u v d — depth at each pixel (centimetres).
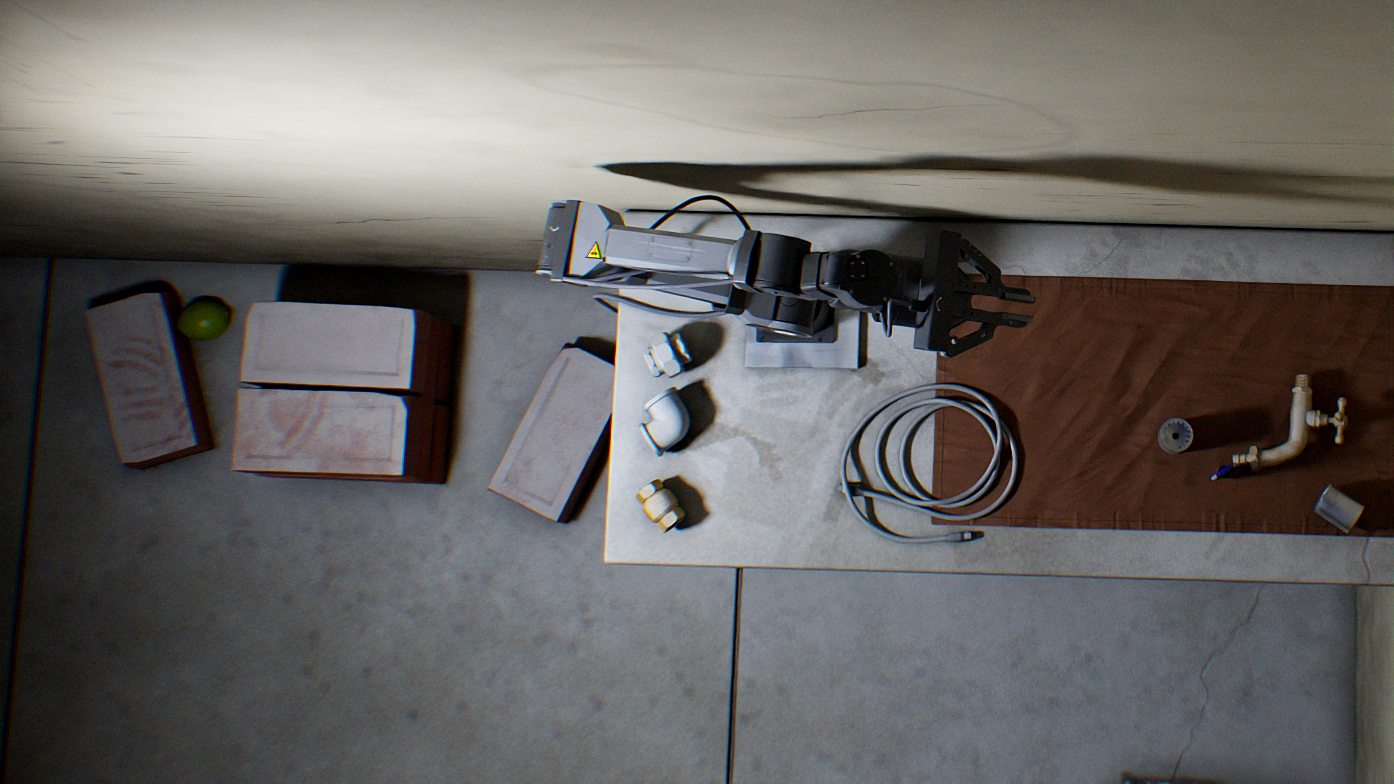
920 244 275.3
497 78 205.6
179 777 325.4
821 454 271.3
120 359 327.4
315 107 220.8
